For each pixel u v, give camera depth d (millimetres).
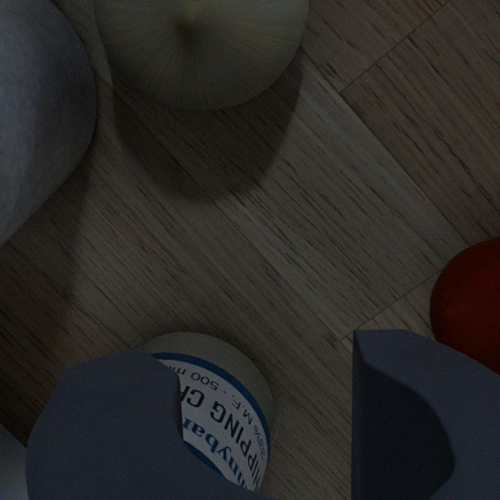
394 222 391
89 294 436
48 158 347
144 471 144
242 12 311
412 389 168
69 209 421
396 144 378
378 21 362
